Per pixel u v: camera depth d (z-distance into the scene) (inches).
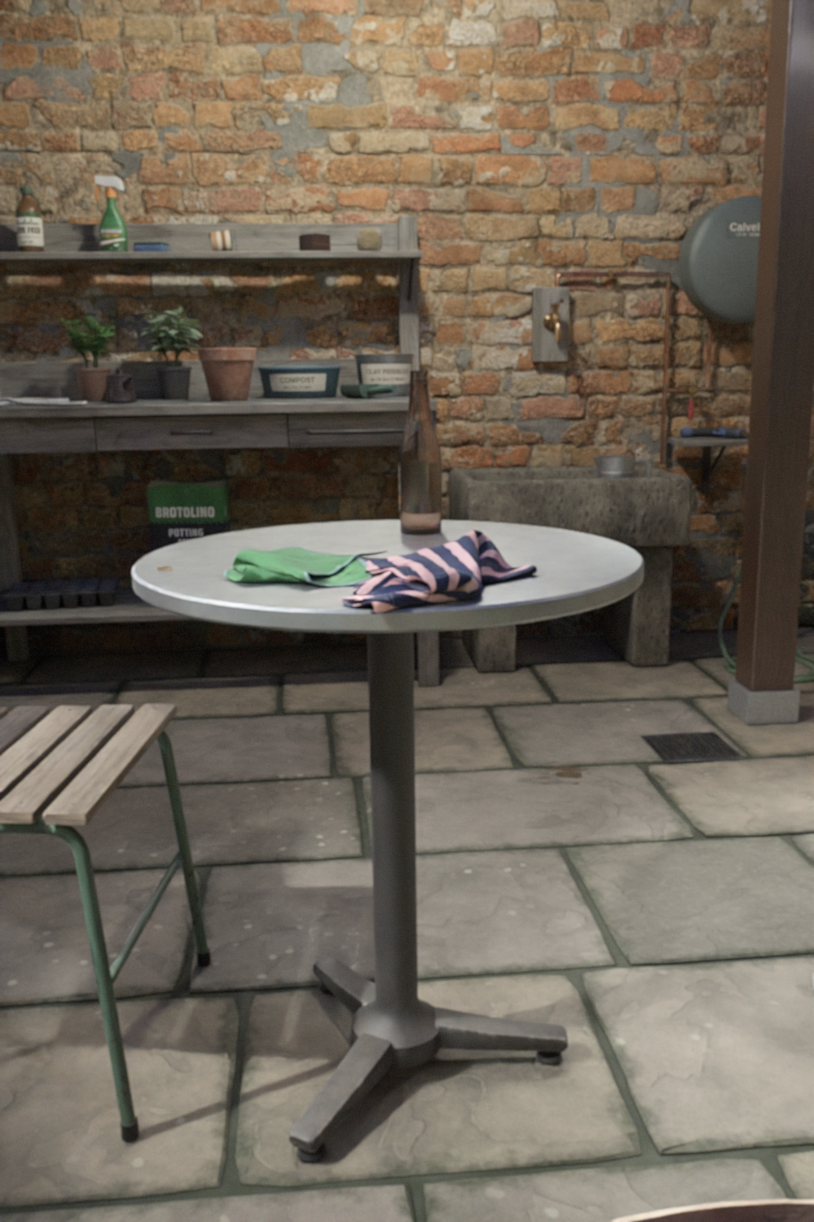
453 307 145.33
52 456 144.52
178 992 69.59
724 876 83.59
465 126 140.42
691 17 140.20
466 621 44.02
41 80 134.65
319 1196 52.14
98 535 147.27
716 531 155.45
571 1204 51.44
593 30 139.60
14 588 135.66
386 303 144.08
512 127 141.02
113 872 86.10
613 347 148.36
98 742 61.94
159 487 134.05
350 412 125.52
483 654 137.49
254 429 124.84
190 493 134.02
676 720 119.52
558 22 138.90
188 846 70.07
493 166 141.71
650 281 147.20
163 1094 59.58
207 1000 68.26
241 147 138.24
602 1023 65.47
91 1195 52.45
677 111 142.79
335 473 148.81
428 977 70.73
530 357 147.49
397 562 48.62
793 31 102.90
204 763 108.50
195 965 72.17
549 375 148.23
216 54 136.04
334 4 135.56
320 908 79.49
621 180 143.61
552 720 120.06
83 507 146.53
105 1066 62.01
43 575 147.80
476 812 95.95
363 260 137.78
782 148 105.28
